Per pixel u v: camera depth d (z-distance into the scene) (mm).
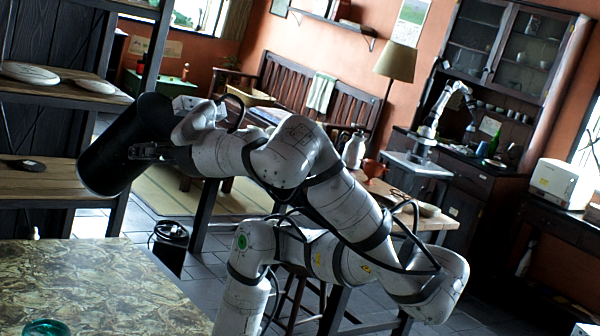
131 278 1652
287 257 1315
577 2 4602
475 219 4541
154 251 3205
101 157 1140
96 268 1650
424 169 4420
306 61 6638
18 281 1491
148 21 6633
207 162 975
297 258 1277
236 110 6460
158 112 1175
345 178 911
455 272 983
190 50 7084
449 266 983
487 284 4850
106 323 1430
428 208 3325
